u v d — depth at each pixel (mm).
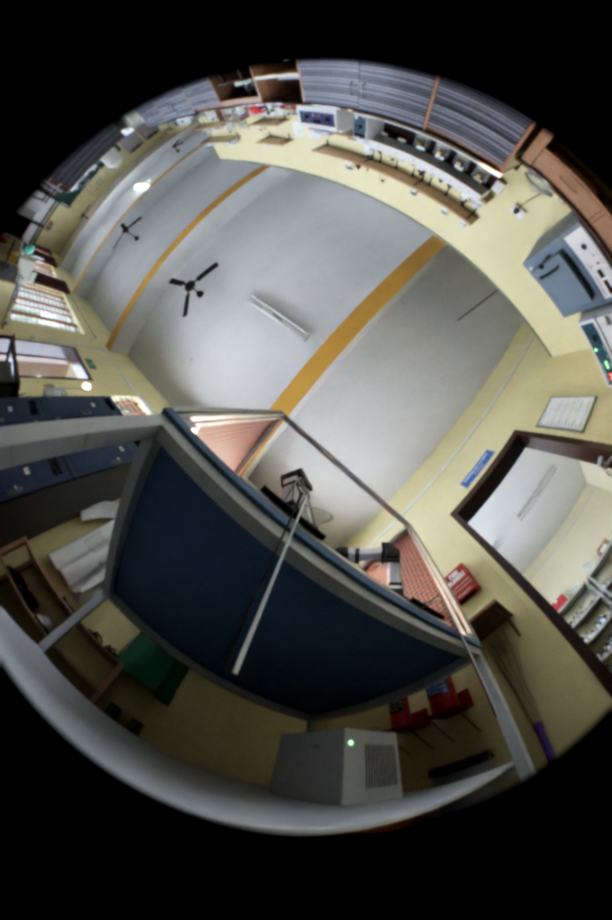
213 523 453
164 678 564
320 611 473
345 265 2770
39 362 1345
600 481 2158
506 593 857
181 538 471
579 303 567
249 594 481
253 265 2851
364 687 543
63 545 711
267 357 3096
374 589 451
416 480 2985
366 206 2492
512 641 598
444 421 3048
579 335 1032
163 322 3098
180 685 628
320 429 3206
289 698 599
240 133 782
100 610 661
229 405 3249
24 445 104
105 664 429
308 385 2631
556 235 407
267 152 1139
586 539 2064
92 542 900
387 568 851
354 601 417
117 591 573
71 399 1083
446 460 2616
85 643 427
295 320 2979
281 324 2921
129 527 490
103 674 371
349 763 164
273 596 475
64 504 775
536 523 2863
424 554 1171
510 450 1665
